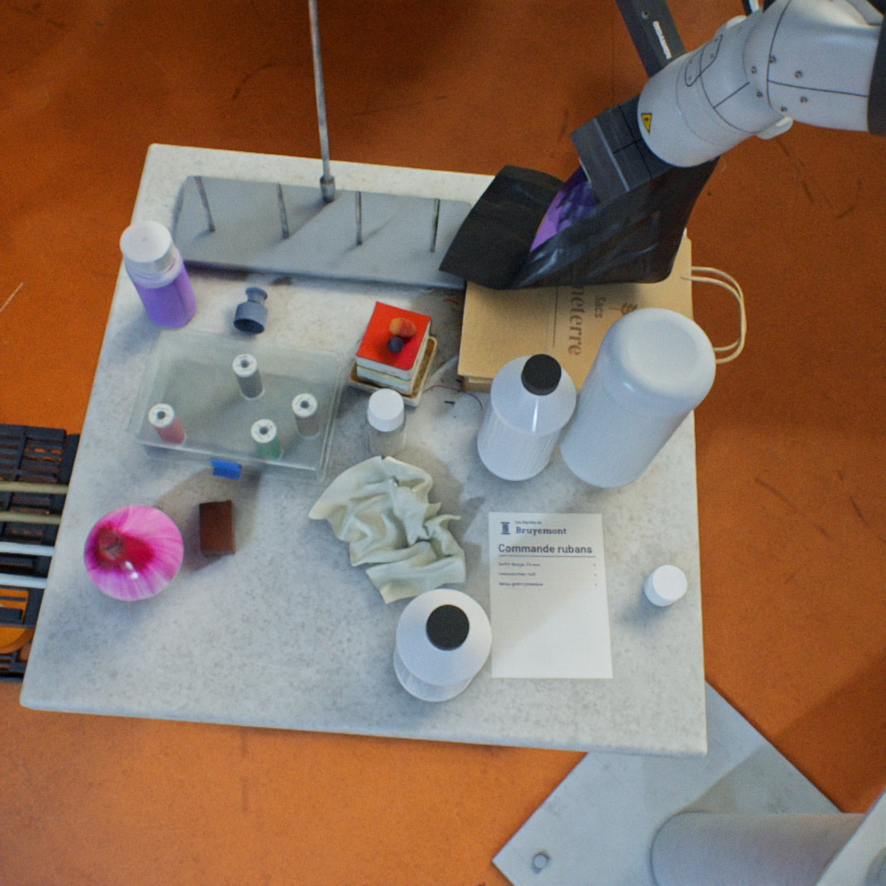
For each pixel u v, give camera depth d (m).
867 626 1.543
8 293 1.682
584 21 2.026
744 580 1.561
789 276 1.802
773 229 1.843
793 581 1.565
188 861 1.345
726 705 1.467
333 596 0.809
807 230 1.847
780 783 1.426
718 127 0.612
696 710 0.791
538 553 0.834
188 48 1.928
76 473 0.837
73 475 0.837
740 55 0.576
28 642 1.442
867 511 1.623
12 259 1.710
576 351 0.874
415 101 1.911
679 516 0.856
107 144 1.822
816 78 0.495
